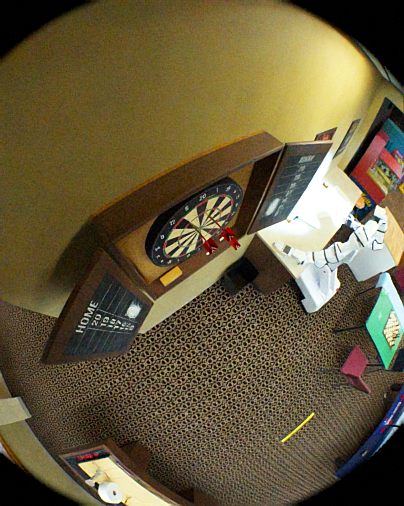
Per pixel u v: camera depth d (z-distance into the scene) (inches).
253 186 32.35
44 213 13.58
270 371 80.51
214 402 75.71
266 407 72.83
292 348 84.22
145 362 83.75
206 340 87.83
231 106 16.72
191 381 80.27
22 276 16.14
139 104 11.66
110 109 10.63
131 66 8.44
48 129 8.68
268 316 91.21
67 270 21.30
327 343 83.31
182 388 78.90
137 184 18.84
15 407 56.22
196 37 8.04
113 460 41.49
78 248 20.01
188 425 70.75
